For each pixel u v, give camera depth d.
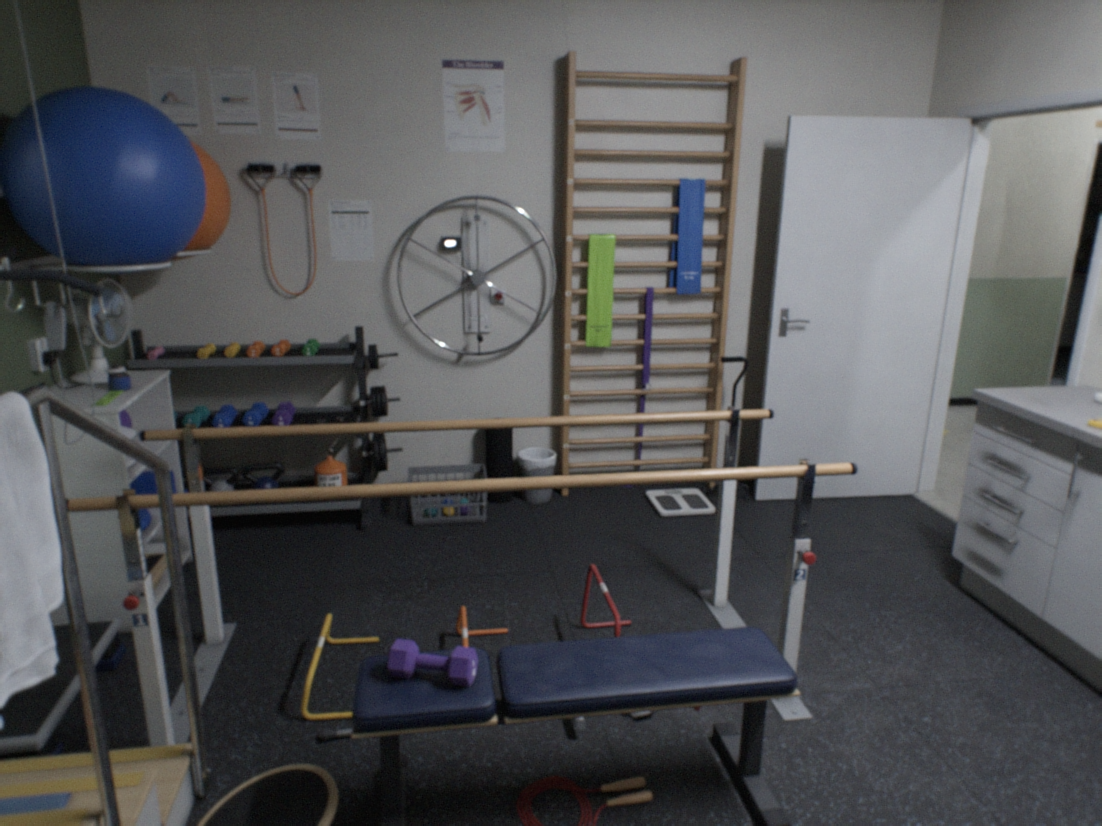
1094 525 2.684
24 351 2.934
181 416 4.027
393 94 3.825
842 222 3.987
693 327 4.393
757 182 4.220
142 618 2.244
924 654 2.961
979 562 3.253
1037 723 2.590
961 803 2.250
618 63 3.944
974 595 3.383
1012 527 3.061
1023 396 3.100
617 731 2.525
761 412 3.057
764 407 4.222
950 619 3.203
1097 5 3.186
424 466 4.225
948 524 4.105
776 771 2.361
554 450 4.471
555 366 4.333
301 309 4.041
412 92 3.836
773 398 4.213
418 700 1.956
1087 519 2.712
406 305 4.011
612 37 3.905
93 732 1.530
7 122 2.875
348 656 2.908
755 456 4.678
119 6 3.553
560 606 3.266
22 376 2.913
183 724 2.530
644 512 4.211
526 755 2.415
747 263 4.337
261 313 4.016
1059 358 8.139
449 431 4.345
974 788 2.307
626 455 4.548
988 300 6.121
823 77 4.118
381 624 3.120
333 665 2.853
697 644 2.204
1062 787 2.316
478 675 2.057
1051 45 3.420
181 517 3.550
